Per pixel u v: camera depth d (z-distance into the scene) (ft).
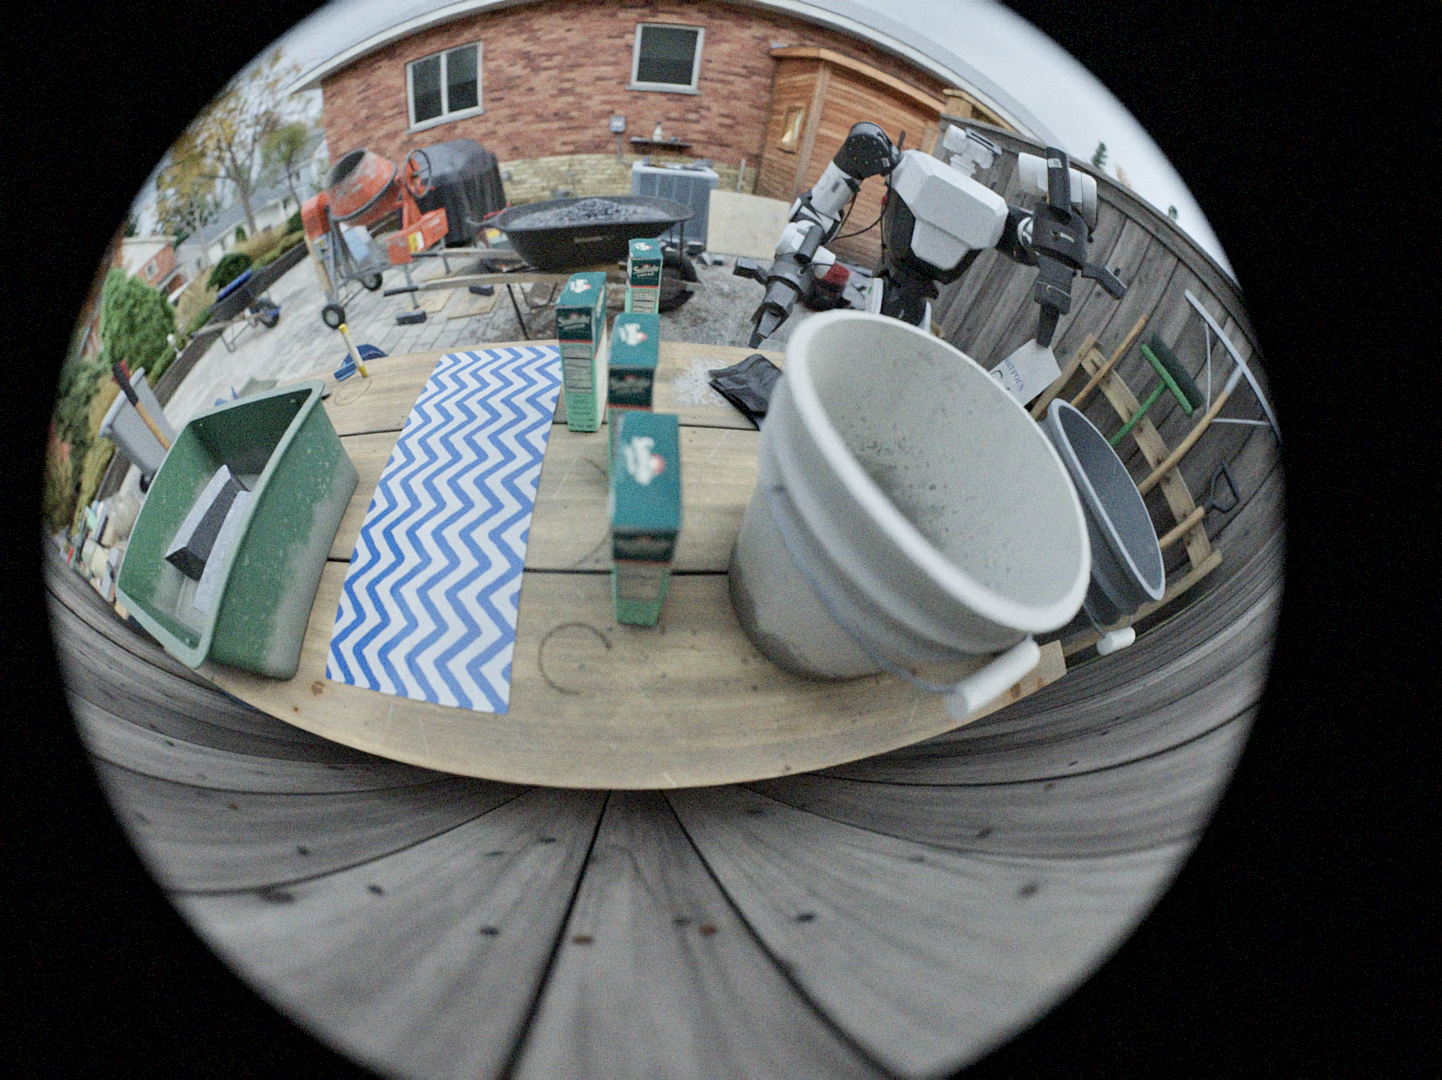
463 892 0.427
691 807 1.409
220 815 0.201
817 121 6.344
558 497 1.351
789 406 0.634
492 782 1.805
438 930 0.269
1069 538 0.528
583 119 9.167
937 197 1.468
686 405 1.659
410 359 1.753
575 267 5.273
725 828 1.024
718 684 1.065
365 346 2.481
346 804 0.693
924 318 2.456
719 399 1.697
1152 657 0.784
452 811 1.015
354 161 3.715
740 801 1.442
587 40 5.642
